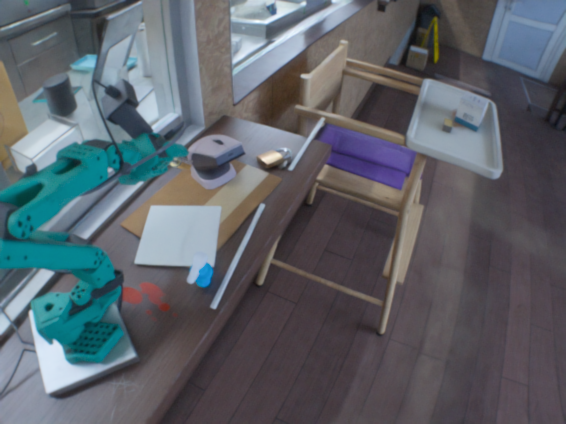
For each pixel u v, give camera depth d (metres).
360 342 1.242
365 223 1.658
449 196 1.800
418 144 0.780
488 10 4.135
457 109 0.938
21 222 0.246
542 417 0.974
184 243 0.540
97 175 0.335
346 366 1.177
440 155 0.769
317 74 0.906
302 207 1.726
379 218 1.681
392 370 1.157
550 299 1.318
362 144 1.119
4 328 0.406
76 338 0.390
